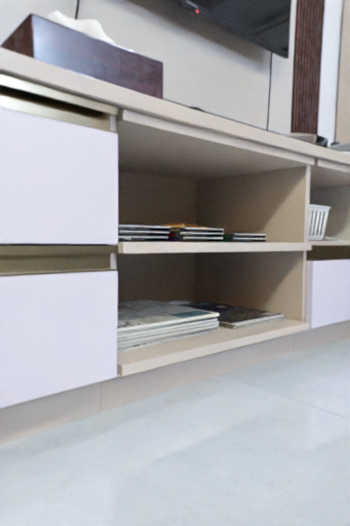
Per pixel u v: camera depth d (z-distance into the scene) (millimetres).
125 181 1176
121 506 481
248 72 1505
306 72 1736
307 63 1741
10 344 568
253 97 1530
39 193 585
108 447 608
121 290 1183
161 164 1066
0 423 616
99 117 666
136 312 942
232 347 876
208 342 850
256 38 1413
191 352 796
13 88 578
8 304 564
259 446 617
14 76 558
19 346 576
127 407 747
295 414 730
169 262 1298
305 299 1095
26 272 592
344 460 588
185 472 547
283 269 1126
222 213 1281
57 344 613
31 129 575
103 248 655
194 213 1361
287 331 1009
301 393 829
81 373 641
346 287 1196
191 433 652
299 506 487
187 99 1317
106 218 658
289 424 691
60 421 678
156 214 1256
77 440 629
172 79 1273
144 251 711
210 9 1265
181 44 1291
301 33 1697
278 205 1133
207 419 702
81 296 635
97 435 644
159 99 704
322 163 1081
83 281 636
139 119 692
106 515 466
